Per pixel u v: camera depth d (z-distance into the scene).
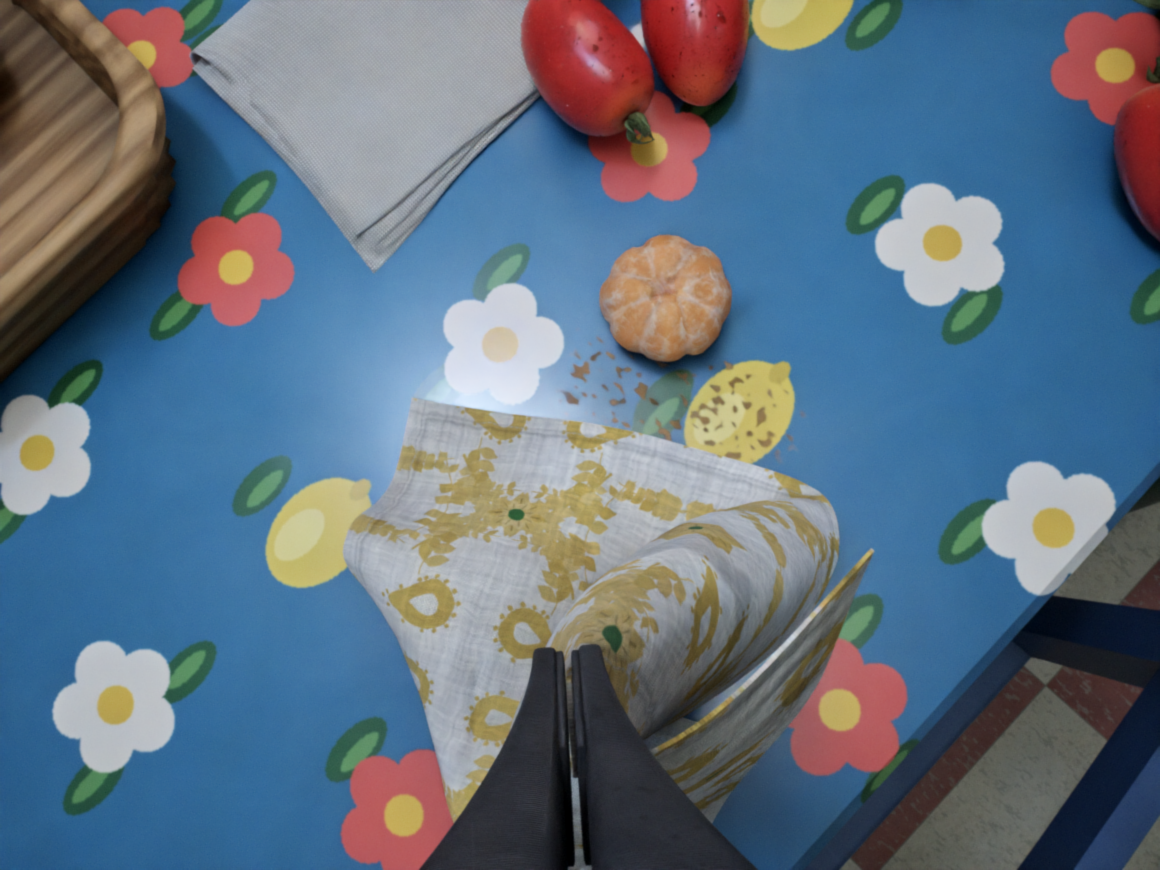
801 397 0.474
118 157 0.451
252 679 0.475
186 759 0.471
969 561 0.455
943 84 0.493
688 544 0.267
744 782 0.447
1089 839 0.490
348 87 0.515
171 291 0.511
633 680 0.190
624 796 0.112
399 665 0.469
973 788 1.150
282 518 0.486
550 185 0.502
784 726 0.257
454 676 0.416
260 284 0.507
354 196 0.504
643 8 0.478
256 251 0.510
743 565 0.291
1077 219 0.476
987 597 0.451
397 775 0.461
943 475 0.462
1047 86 0.488
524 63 0.507
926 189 0.485
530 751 0.123
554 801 0.114
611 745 0.123
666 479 0.471
